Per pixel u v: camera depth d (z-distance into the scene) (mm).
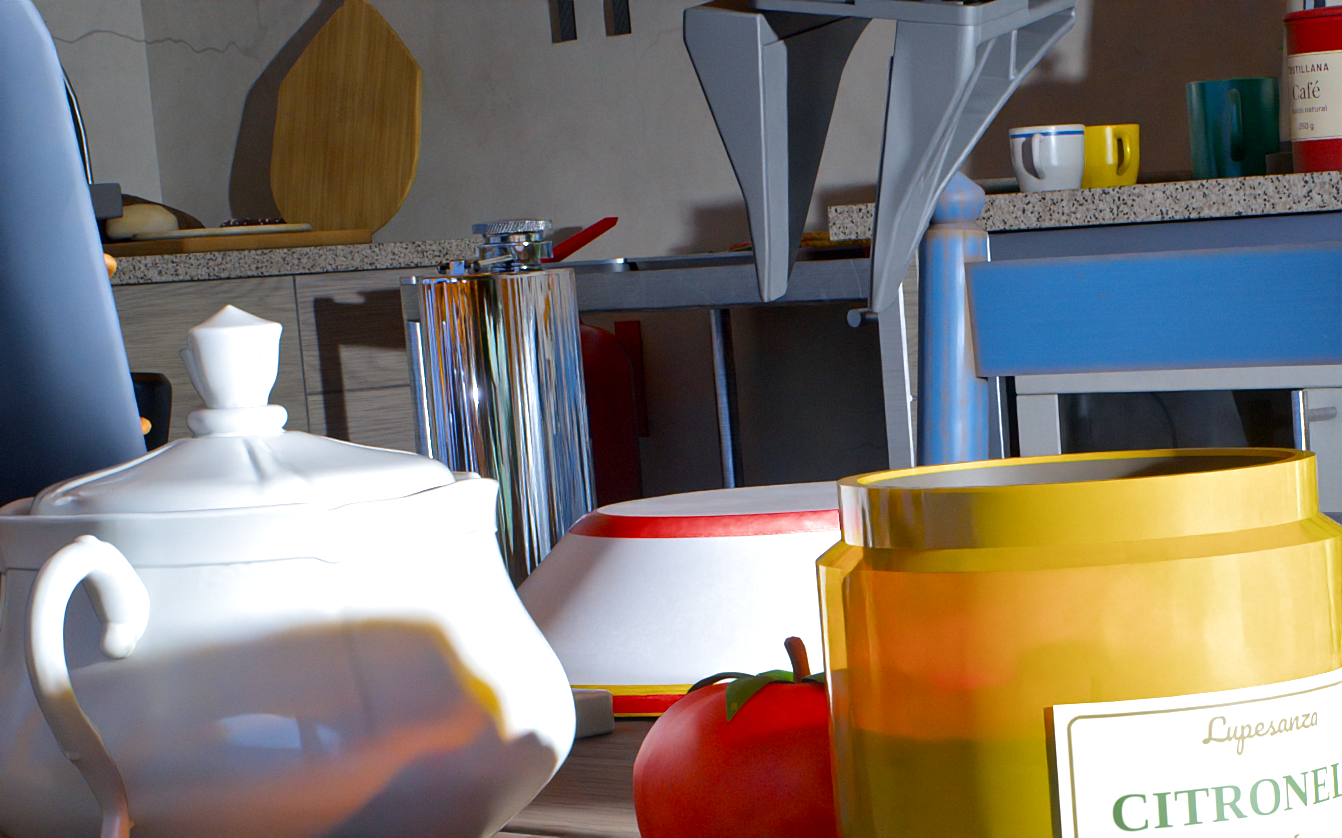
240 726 647
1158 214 2921
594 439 4238
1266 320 1564
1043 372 1629
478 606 678
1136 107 3808
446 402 1208
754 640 940
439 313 1203
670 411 4333
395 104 4412
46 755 654
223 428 683
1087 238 3009
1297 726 541
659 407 4344
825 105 1020
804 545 957
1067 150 3130
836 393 4153
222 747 646
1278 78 3685
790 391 4200
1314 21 2940
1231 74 3722
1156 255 1589
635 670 942
